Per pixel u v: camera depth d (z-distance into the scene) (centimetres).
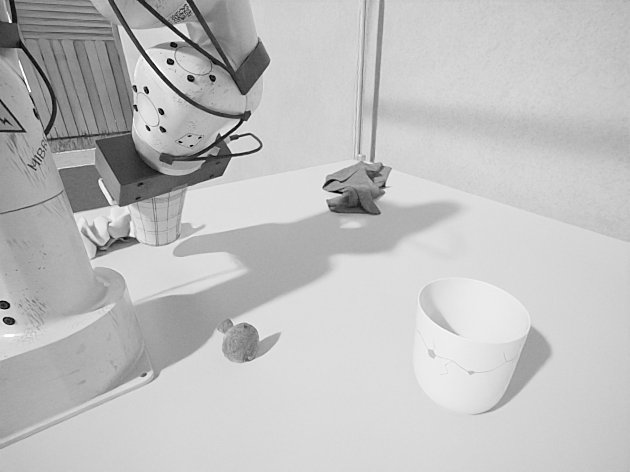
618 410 29.4
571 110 62.0
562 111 63.2
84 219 54.5
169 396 31.1
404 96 91.6
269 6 134.5
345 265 50.3
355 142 101.4
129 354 33.0
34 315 27.4
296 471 25.3
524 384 31.8
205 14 30.5
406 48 87.3
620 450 26.5
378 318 40.0
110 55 598.8
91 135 635.1
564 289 44.5
